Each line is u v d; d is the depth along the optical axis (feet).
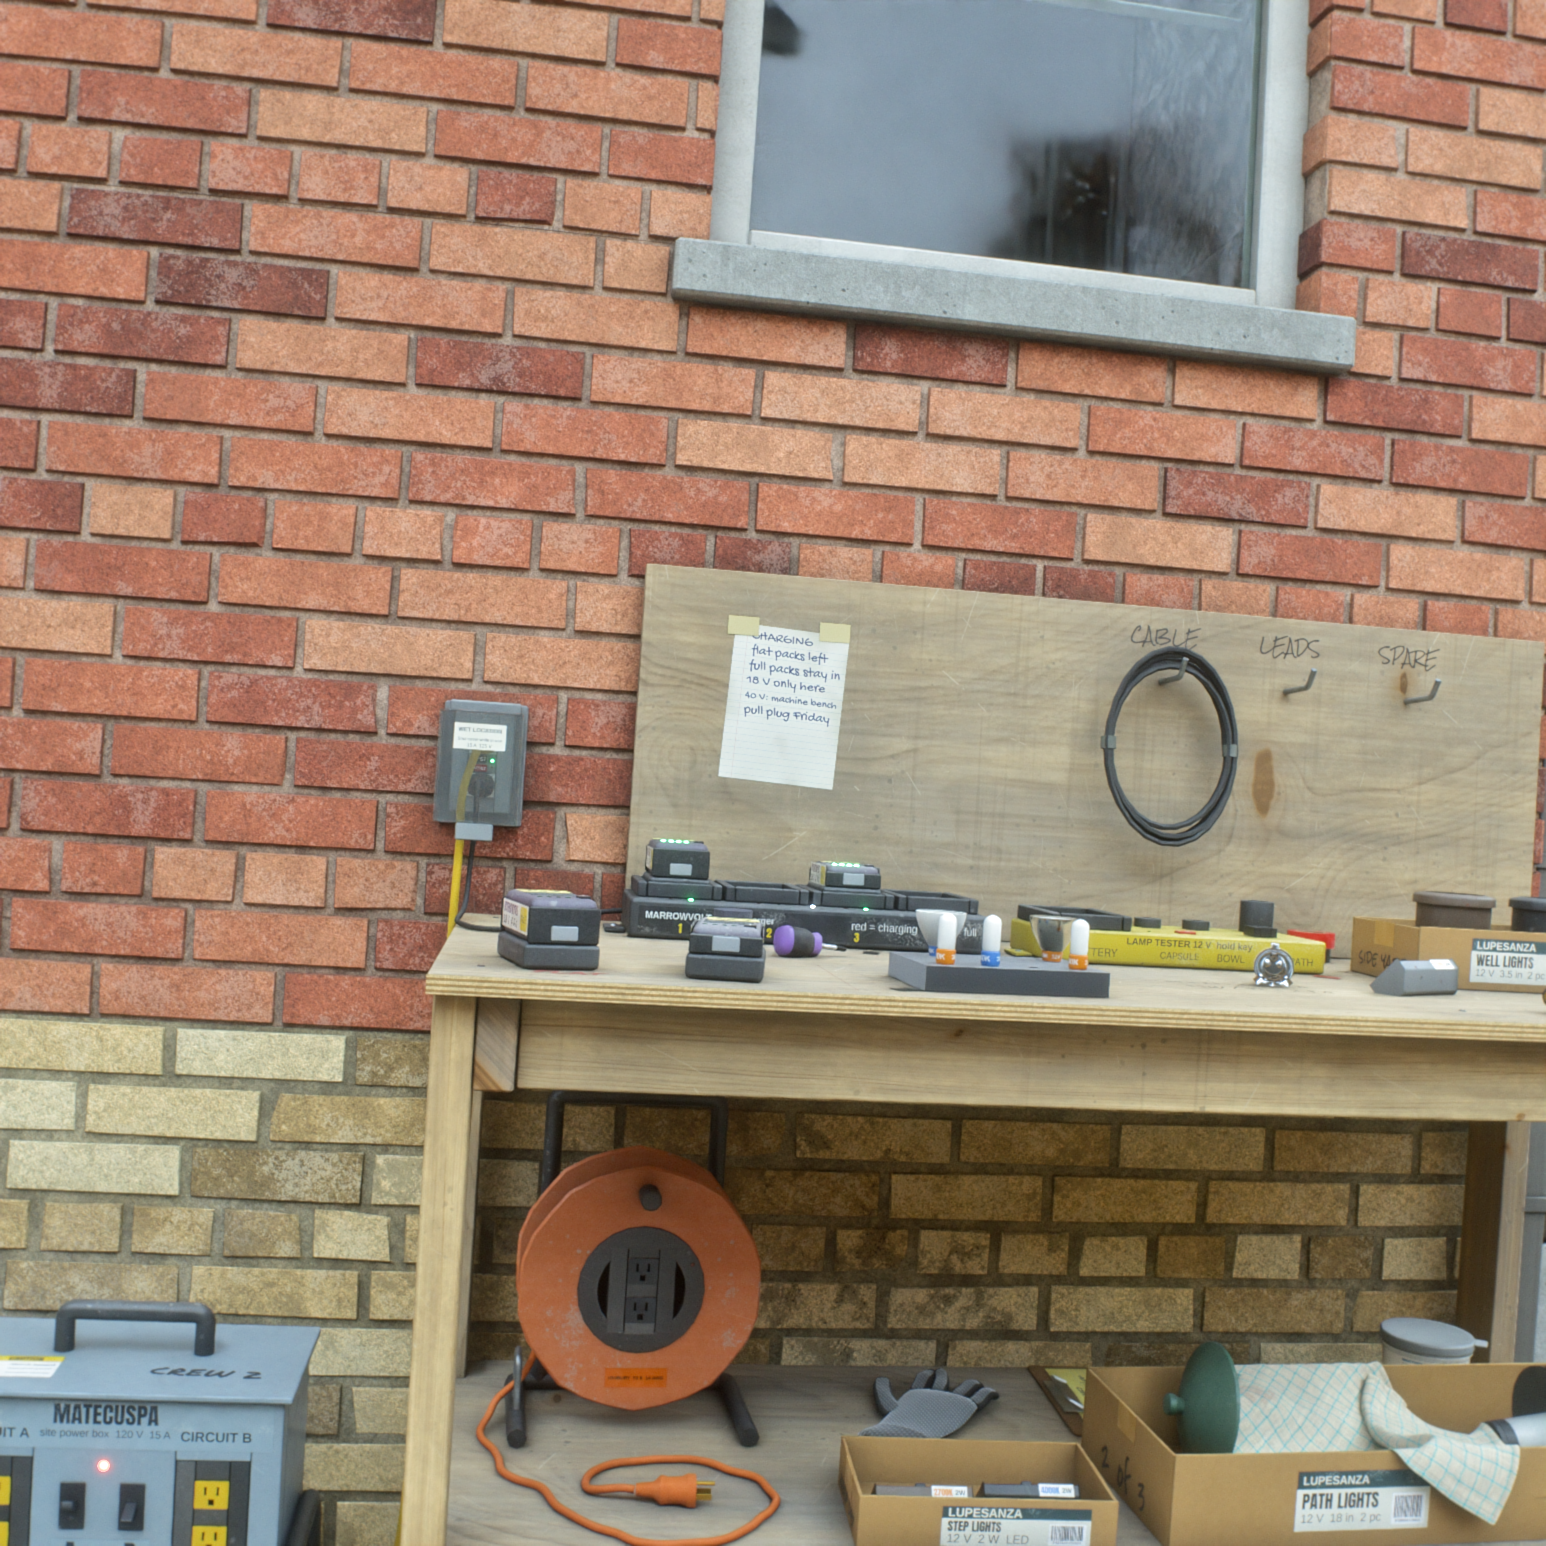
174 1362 5.520
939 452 6.915
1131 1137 7.020
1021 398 6.969
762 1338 6.792
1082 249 11.116
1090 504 7.021
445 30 6.619
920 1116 6.900
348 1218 6.540
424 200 6.603
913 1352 6.875
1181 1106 4.975
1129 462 7.062
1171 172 10.335
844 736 6.738
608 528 6.709
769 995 4.620
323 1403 6.515
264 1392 5.315
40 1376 5.294
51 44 6.392
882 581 6.877
